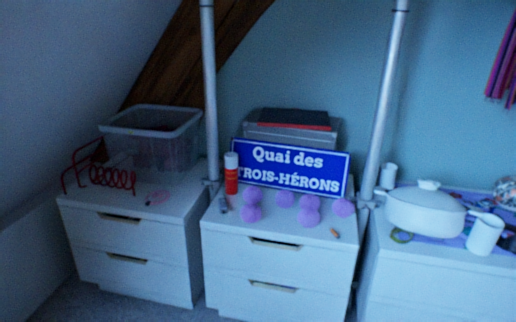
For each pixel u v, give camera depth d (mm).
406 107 1391
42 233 1488
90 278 1480
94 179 1421
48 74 937
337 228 1162
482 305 1072
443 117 1374
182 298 1394
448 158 1441
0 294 1316
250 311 1333
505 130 1341
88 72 1129
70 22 856
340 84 1413
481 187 1462
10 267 1346
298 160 1335
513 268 997
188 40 1434
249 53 1444
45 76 931
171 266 1325
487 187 1456
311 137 1295
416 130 1422
